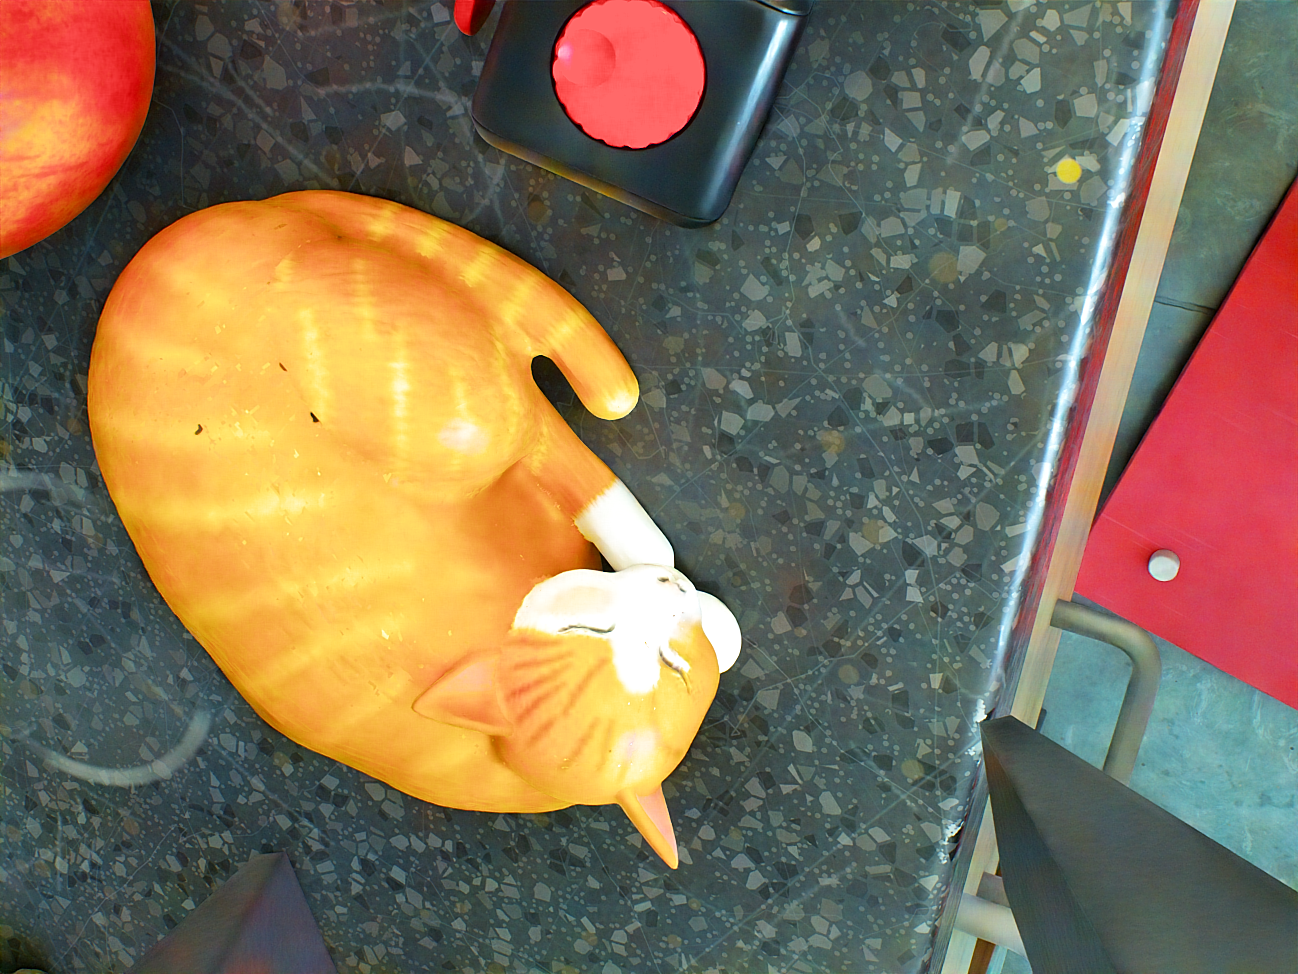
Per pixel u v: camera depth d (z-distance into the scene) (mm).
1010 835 77
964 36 218
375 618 240
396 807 309
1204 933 61
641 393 256
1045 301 227
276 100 260
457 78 247
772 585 261
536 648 241
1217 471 1069
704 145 202
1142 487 1091
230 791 324
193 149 269
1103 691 1172
